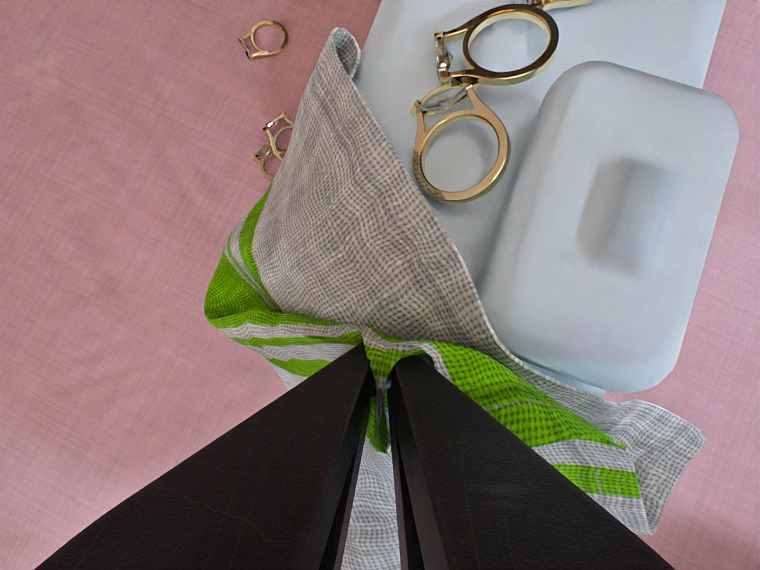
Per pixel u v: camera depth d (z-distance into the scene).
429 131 0.112
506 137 0.104
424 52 0.120
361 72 0.125
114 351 0.263
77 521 0.251
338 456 0.059
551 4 0.117
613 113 0.090
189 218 0.273
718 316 0.256
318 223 0.114
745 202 0.265
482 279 0.094
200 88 0.284
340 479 0.063
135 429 0.257
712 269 0.260
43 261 0.272
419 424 0.064
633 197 0.085
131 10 0.293
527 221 0.089
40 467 0.255
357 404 0.072
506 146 0.103
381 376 0.081
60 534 0.250
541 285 0.086
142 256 0.270
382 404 0.084
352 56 0.125
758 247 0.261
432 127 0.112
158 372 0.261
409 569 0.067
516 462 0.056
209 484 0.050
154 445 0.255
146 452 0.255
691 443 0.126
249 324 0.128
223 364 0.260
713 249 0.261
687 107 0.090
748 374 0.252
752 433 0.247
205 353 0.261
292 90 0.282
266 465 0.054
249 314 0.129
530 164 0.092
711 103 0.090
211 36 0.289
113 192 0.276
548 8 0.118
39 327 0.266
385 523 0.108
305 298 0.116
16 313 0.268
